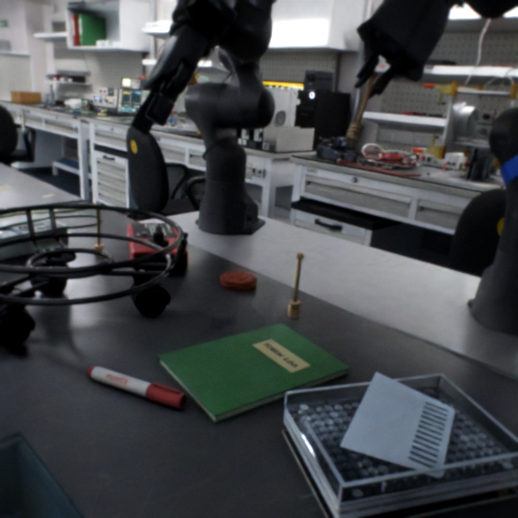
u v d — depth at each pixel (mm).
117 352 681
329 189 2754
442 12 723
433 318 932
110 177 4473
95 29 5458
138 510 433
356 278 1109
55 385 599
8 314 658
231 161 1309
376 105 3387
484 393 645
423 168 2727
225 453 508
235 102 1242
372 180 2533
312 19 3574
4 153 4744
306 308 862
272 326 761
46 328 732
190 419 555
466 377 680
